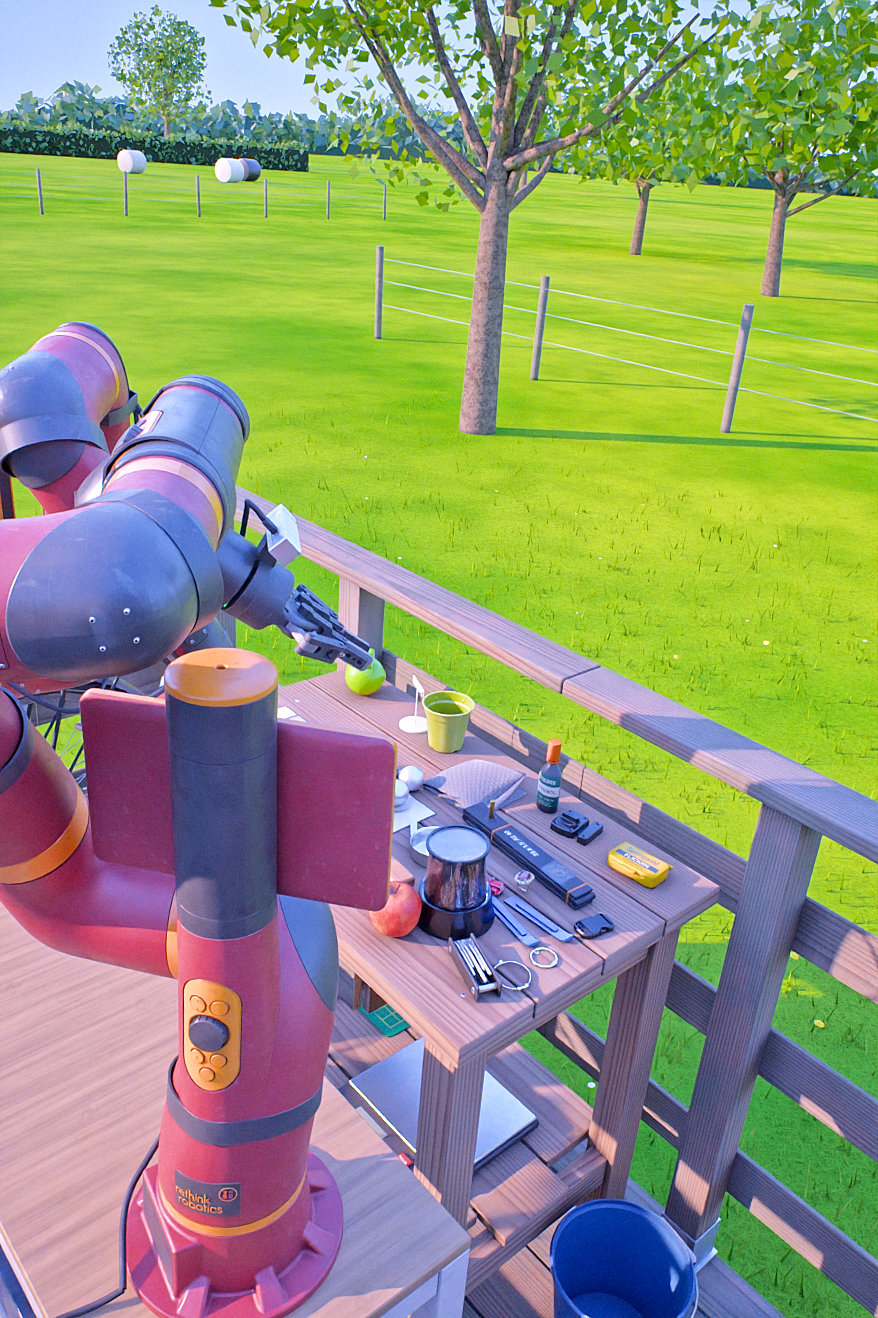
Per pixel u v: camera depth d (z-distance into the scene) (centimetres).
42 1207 103.0
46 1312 93.9
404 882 146.4
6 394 105.2
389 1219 104.4
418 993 132.8
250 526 235.2
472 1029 128.0
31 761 80.2
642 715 161.9
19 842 82.5
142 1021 125.4
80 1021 124.7
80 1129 111.3
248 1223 93.1
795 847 146.8
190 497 72.4
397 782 168.9
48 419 106.1
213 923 81.4
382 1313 97.1
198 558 66.3
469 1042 126.1
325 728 79.6
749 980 159.0
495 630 187.2
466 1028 128.1
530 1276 184.0
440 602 197.1
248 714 74.3
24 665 64.1
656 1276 175.0
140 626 62.8
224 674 75.2
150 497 67.2
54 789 83.4
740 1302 182.4
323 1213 103.4
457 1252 102.4
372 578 205.7
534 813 171.4
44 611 61.5
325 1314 95.5
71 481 109.2
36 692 140.6
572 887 150.9
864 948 150.3
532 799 175.1
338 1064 192.0
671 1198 184.4
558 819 168.1
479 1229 191.4
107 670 64.7
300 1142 93.5
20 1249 99.0
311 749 79.6
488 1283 182.3
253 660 77.5
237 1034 85.7
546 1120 183.4
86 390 111.6
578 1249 177.0
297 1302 95.4
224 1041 85.0
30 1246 99.3
